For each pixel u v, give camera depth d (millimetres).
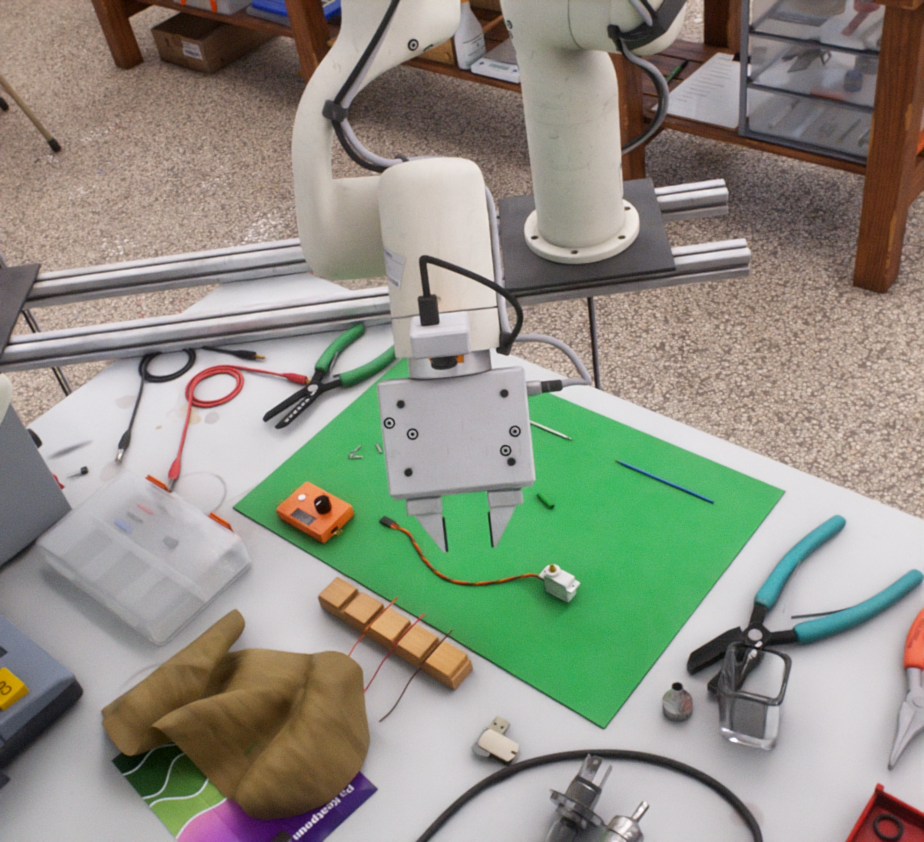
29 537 1037
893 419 2032
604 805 779
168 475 1083
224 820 813
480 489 794
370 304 1197
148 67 3652
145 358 1233
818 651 843
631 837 672
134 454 1122
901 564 889
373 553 977
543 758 806
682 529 946
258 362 1201
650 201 1248
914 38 1916
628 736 815
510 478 781
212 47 3503
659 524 953
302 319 1208
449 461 780
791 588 888
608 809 777
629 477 998
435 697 863
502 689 860
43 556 1037
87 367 2508
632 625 882
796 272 2382
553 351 2311
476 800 796
